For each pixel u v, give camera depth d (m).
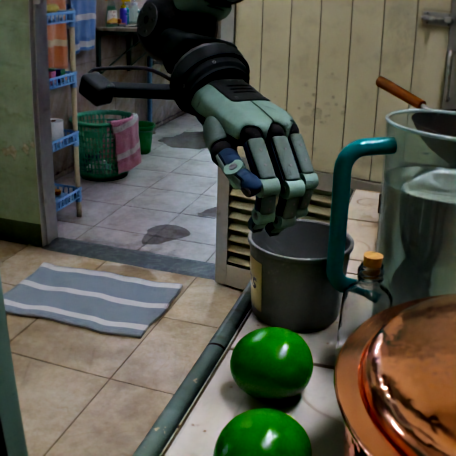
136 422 1.653
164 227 2.971
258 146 0.423
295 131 0.444
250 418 0.365
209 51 0.478
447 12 1.699
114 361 1.924
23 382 1.796
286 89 2.044
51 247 2.709
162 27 0.508
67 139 2.935
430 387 0.317
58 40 3.241
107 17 3.748
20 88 2.481
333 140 2.014
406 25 1.780
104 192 3.424
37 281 2.392
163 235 2.880
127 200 3.311
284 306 0.550
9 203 2.694
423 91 1.815
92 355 1.950
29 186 2.627
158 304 2.255
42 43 2.474
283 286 0.542
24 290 2.319
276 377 0.435
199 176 3.732
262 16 2.009
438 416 0.296
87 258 2.625
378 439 0.304
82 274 2.459
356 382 0.351
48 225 2.711
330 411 0.454
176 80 0.487
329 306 0.556
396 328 0.379
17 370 1.851
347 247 0.574
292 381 0.437
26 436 1.572
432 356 0.344
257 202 0.425
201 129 4.873
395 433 0.301
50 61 3.172
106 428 1.623
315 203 2.244
